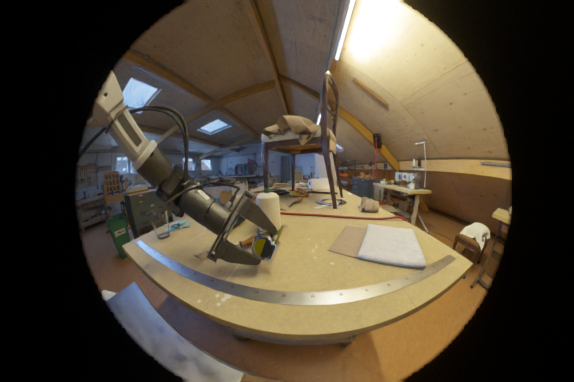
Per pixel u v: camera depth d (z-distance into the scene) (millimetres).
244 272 234
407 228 369
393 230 353
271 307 153
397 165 2312
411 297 114
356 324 106
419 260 181
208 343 313
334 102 2214
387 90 1075
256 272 238
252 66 1802
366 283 185
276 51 1426
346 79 1397
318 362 284
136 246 193
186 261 227
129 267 528
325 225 486
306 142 713
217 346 317
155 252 212
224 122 4082
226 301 150
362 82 1255
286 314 140
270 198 400
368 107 1679
